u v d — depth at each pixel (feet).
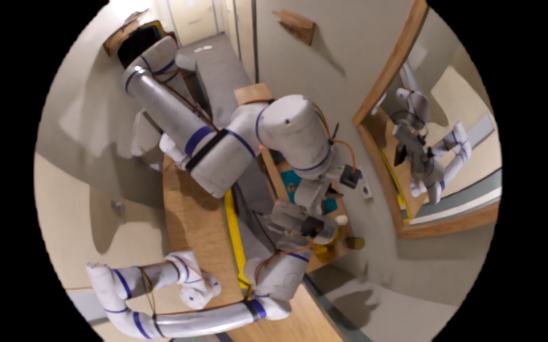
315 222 1.136
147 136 4.306
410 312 0.564
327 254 2.480
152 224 3.051
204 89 6.287
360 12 0.649
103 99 1.913
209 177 1.041
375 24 0.632
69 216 0.509
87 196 1.097
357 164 2.156
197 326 0.787
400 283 1.241
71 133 0.820
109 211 1.645
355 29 0.930
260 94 4.940
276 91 4.477
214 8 6.258
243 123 1.144
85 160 1.404
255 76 5.857
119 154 2.887
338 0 0.715
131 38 1.677
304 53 2.190
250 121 1.137
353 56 1.273
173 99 1.141
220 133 1.109
